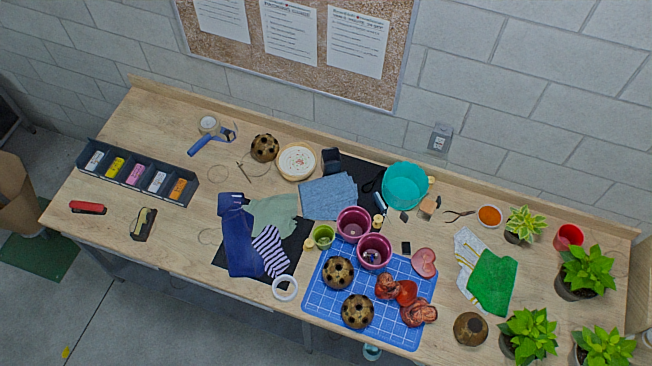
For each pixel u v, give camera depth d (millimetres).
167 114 2469
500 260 2125
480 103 1842
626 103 1619
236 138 2407
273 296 2049
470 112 1900
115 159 2333
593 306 2054
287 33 1853
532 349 1738
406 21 1625
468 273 2065
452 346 1968
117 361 2756
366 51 1793
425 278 2074
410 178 2307
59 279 2958
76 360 2755
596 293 1963
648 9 1339
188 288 2753
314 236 2110
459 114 1930
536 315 1794
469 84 1783
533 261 2142
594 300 2066
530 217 2056
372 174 2325
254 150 2271
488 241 2181
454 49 1675
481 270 2061
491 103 1823
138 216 2152
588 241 2190
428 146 2078
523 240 2116
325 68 1947
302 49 1897
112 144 2381
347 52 1829
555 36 1503
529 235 2074
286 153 2294
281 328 2660
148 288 2952
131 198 2248
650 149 1747
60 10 2252
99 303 2905
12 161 2629
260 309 2706
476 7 1513
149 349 2789
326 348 2616
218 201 2231
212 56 2126
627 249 2176
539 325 1783
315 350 2803
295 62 1977
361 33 1730
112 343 2800
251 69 2110
